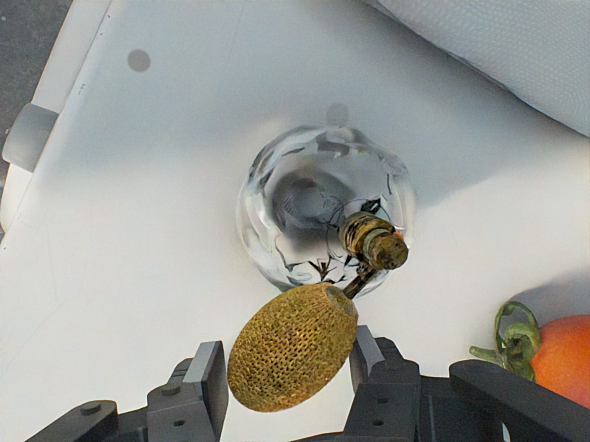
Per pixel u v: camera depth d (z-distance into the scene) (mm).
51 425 126
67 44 417
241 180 227
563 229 282
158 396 136
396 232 168
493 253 272
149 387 235
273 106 224
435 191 255
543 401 114
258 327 162
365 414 105
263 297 242
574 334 251
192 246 227
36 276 212
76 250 214
